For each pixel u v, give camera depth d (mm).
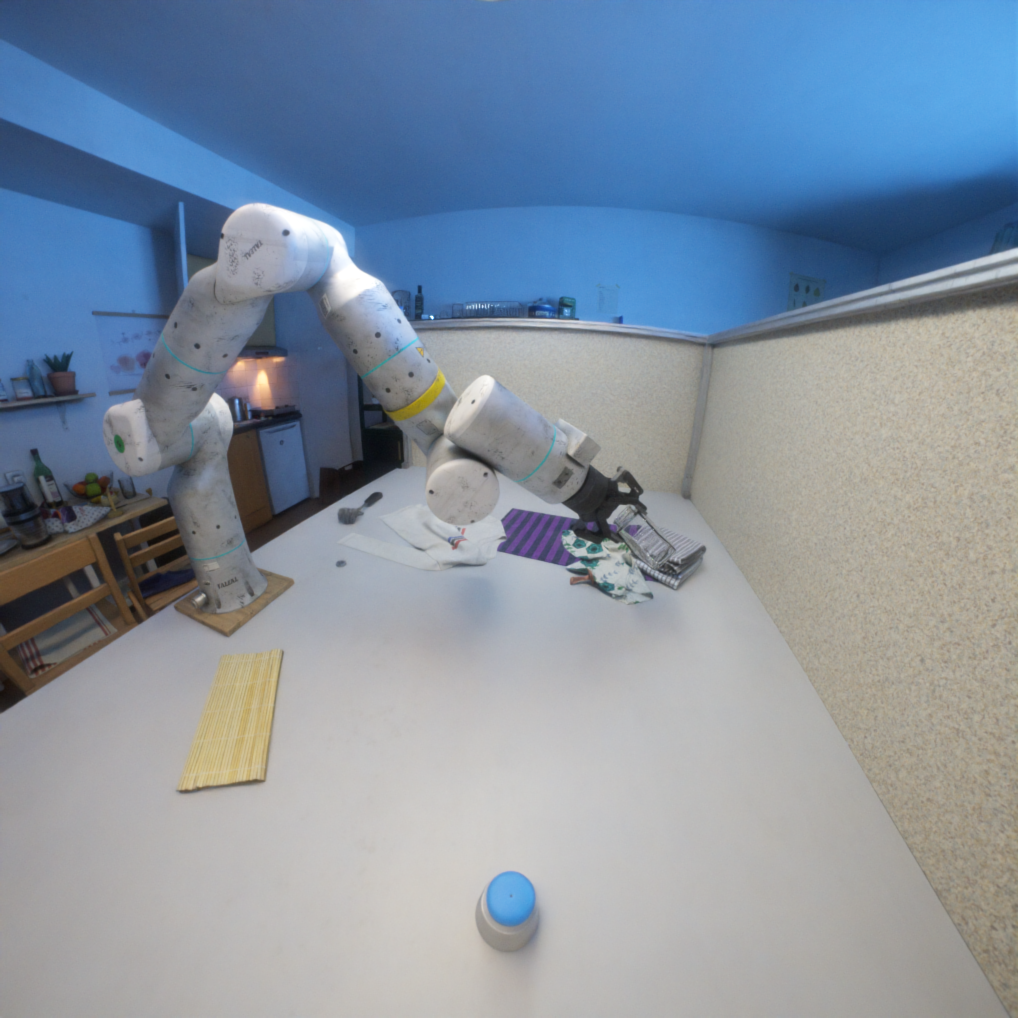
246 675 438
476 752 389
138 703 346
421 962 177
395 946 186
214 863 212
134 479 1454
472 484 437
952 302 251
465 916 214
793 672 490
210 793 272
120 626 817
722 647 568
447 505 445
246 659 467
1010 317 191
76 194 804
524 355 1323
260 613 587
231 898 190
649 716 441
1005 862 134
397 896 224
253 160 1183
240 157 1136
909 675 284
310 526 963
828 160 971
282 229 260
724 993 150
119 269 1144
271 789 297
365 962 171
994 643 197
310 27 597
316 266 333
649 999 154
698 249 1892
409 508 1087
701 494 1208
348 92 883
